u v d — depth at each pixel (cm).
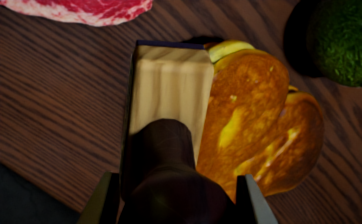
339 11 41.7
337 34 41.3
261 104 41.9
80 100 42.4
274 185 47.2
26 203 151.1
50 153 43.3
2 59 39.0
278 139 44.8
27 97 40.8
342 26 41.2
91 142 44.2
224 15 43.9
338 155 54.7
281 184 47.6
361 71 41.0
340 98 51.7
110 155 45.3
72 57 40.8
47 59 40.2
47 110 41.8
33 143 42.5
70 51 40.6
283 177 47.3
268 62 40.9
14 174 146.3
